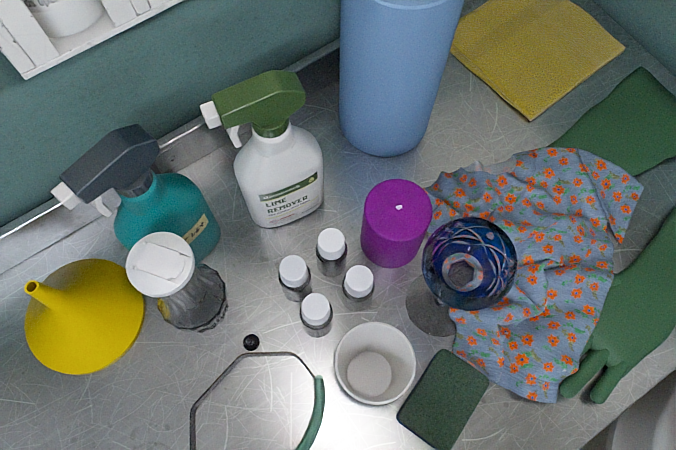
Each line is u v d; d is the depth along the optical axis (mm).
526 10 834
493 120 778
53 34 400
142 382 648
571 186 713
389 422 633
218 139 742
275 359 658
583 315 655
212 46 626
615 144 740
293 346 664
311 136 621
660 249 690
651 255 688
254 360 658
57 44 406
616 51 809
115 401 641
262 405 639
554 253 677
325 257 635
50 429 629
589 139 744
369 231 625
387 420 634
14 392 644
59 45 406
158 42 574
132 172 495
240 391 645
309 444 562
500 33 820
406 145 737
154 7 417
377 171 748
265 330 671
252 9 617
